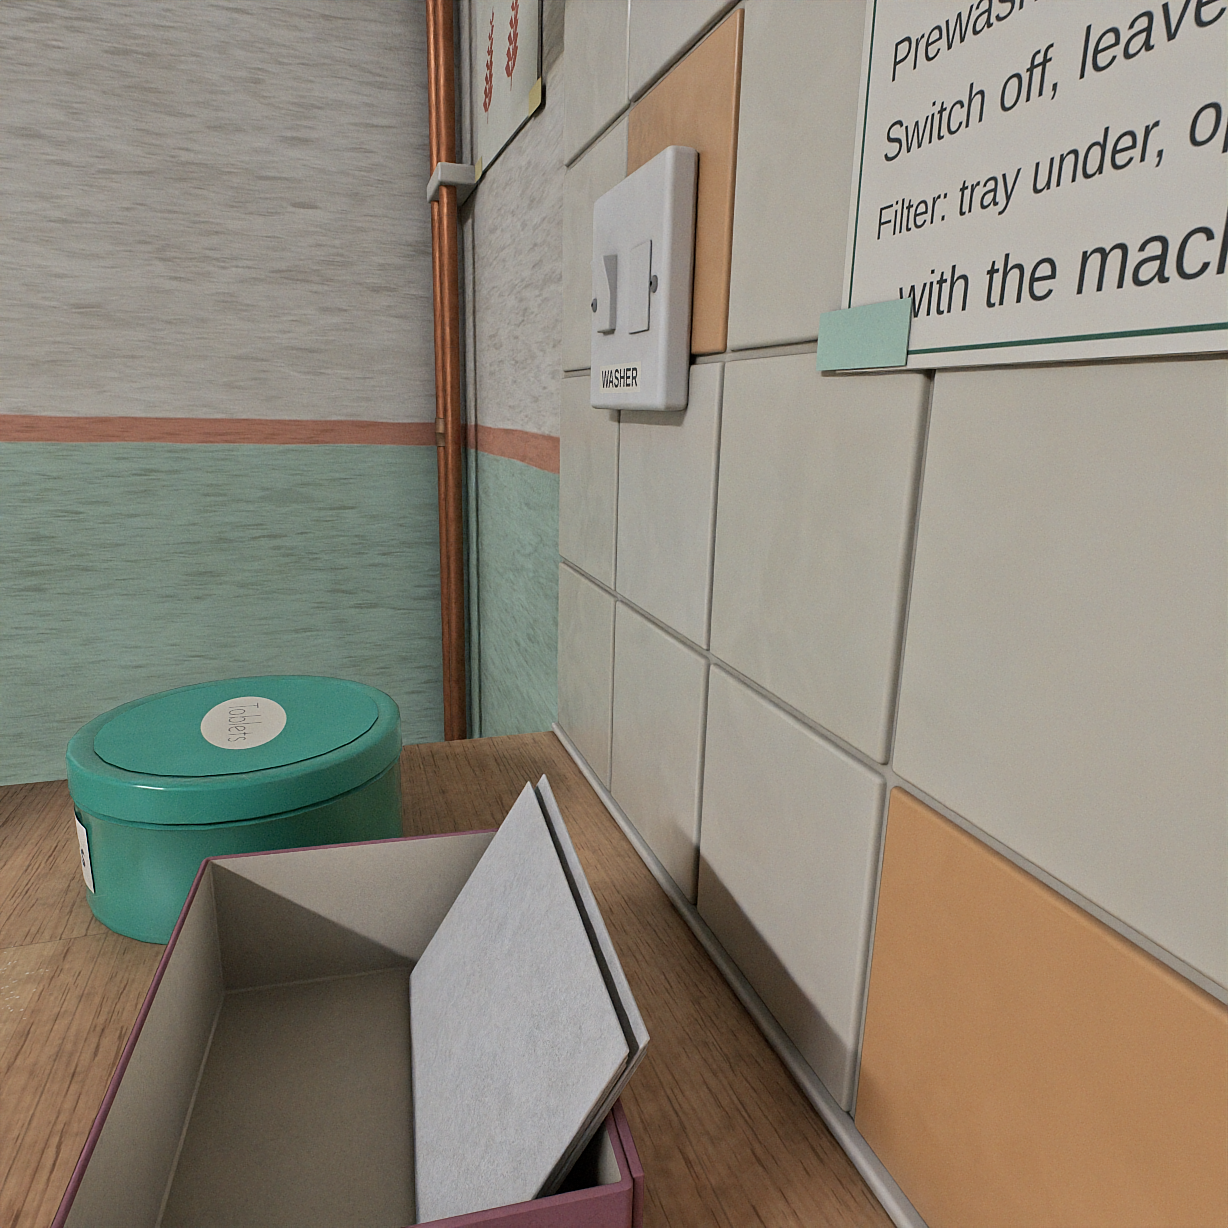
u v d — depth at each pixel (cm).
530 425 57.8
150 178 72.1
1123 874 14.1
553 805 25.4
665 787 34.1
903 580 19.3
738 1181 21.3
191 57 71.0
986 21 15.7
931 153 17.3
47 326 72.2
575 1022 17.8
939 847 18.5
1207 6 11.8
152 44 70.0
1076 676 14.8
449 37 68.8
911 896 19.5
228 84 72.3
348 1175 20.8
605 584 40.3
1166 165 12.5
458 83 77.8
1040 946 15.9
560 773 44.8
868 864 21.1
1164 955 13.7
